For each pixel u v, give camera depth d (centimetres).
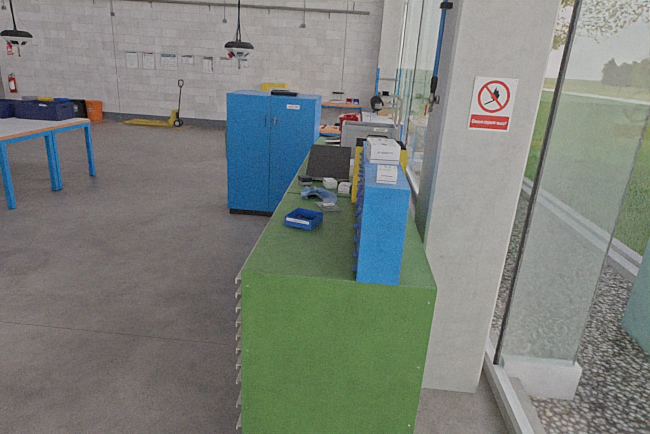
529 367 267.4
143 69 1150.4
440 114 221.3
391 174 150.2
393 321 162.9
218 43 1115.4
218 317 325.7
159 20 1108.7
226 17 1093.8
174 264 402.8
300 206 236.3
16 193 564.4
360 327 164.8
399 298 159.6
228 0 1080.8
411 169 805.8
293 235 196.6
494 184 223.6
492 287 242.3
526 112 211.1
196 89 1157.4
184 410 239.0
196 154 848.6
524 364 267.0
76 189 595.5
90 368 265.7
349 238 197.3
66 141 888.9
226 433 226.2
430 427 238.3
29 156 752.6
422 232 244.7
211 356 283.1
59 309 322.9
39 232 452.3
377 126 344.5
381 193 146.9
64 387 249.6
